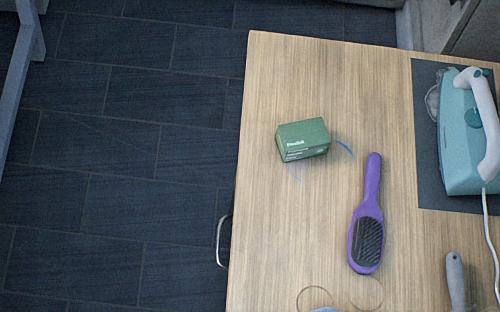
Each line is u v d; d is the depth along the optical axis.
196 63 2.462
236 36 2.534
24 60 2.134
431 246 1.233
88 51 2.439
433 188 1.286
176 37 2.505
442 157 1.299
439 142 1.325
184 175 2.261
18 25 2.461
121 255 2.116
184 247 2.150
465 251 1.235
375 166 1.273
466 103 1.289
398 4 2.538
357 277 1.192
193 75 2.439
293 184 1.260
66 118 2.309
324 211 1.242
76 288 2.054
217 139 2.333
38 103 2.324
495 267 1.226
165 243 2.151
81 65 2.410
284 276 1.180
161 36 2.501
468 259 1.228
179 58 2.464
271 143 1.294
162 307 2.057
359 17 2.637
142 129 2.322
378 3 2.542
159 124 2.338
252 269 1.180
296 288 1.172
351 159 1.296
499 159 1.185
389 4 2.542
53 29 2.467
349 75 1.382
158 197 2.216
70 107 2.330
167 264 2.119
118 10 2.533
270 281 1.173
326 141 1.254
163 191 2.228
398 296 1.184
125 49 2.459
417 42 1.722
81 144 2.272
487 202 1.285
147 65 2.438
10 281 2.040
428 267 1.214
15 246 2.091
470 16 1.421
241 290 1.161
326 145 1.263
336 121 1.330
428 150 1.322
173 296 2.076
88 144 2.275
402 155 1.312
